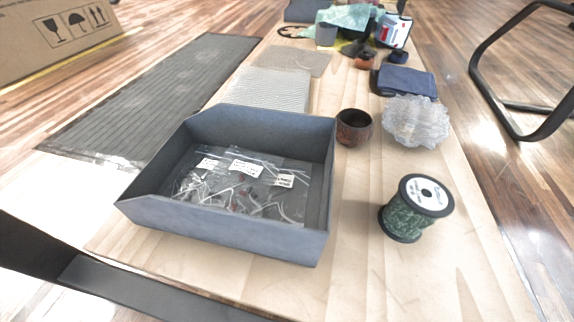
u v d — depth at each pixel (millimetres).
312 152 418
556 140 829
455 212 366
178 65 1266
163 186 397
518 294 283
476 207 372
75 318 447
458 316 267
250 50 1420
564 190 669
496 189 672
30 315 449
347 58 798
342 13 839
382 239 334
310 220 352
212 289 287
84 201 640
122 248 324
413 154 460
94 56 1368
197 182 395
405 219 300
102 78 1166
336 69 735
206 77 1164
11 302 465
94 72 1215
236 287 289
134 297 299
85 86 1107
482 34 1672
